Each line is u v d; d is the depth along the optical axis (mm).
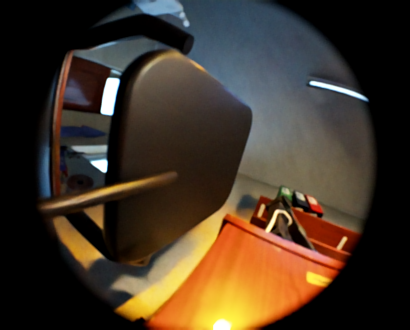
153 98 242
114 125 222
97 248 407
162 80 243
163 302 469
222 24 2341
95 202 177
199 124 362
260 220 702
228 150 549
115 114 219
